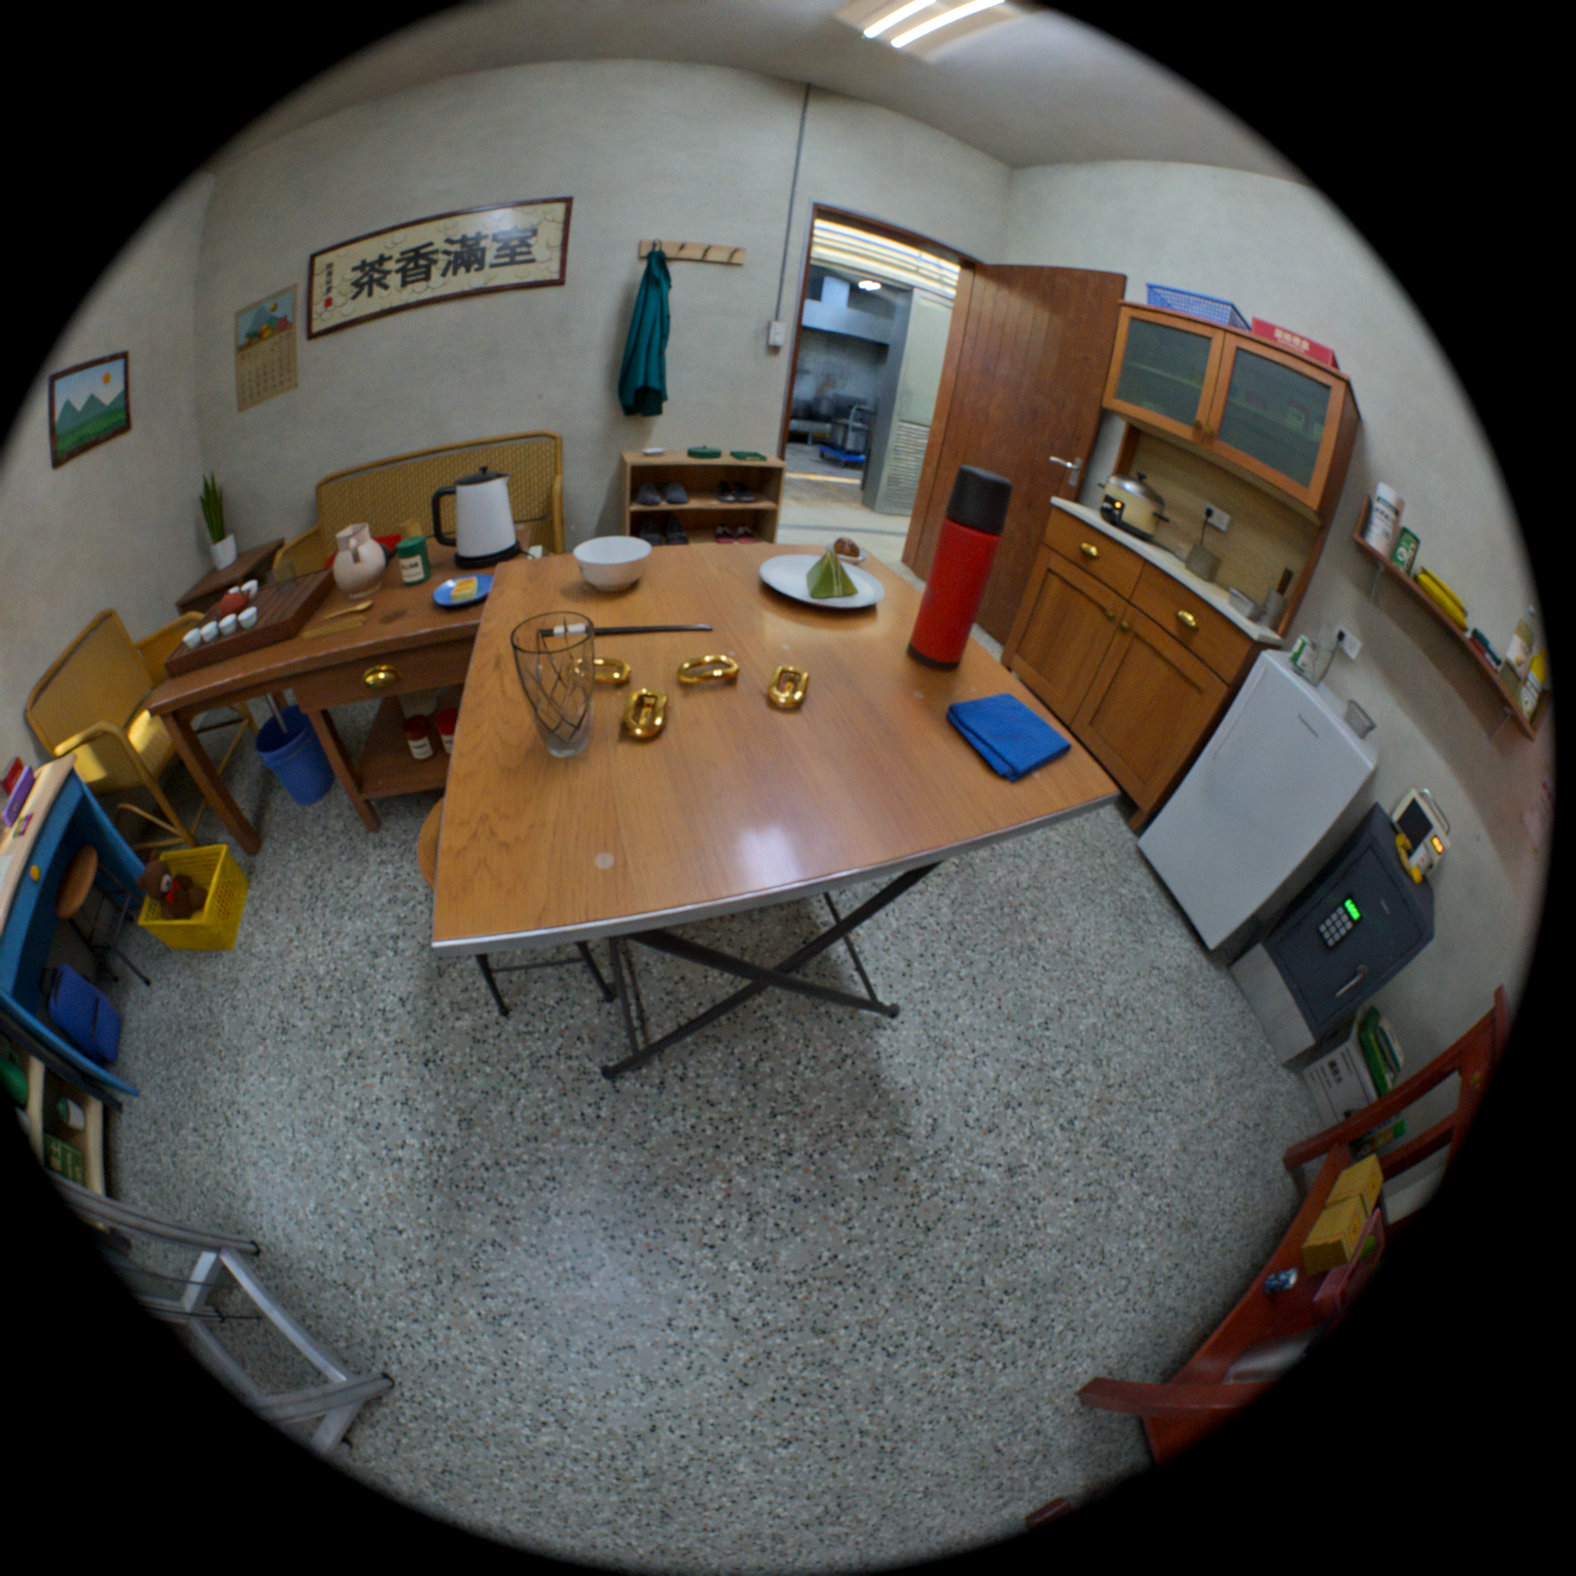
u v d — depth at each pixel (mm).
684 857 395
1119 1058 907
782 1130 821
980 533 516
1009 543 2166
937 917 1216
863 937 1163
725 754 485
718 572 802
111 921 654
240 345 834
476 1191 633
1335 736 660
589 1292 530
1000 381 1845
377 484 1630
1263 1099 708
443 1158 664
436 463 1697
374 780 1144
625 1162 742
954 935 1178
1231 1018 936
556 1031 918
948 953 1140
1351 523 624
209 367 793
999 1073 910
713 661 575
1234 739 999
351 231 754
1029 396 1728
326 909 994
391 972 927
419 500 1751
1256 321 517
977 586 561
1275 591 957
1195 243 596
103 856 587
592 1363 411
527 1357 389
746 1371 433
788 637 662
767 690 548
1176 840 1233
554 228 1158
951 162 1101
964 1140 800
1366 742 637
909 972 1099
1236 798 1005
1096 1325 397
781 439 2187
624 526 2064
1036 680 1874
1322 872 871
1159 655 1292
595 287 1434
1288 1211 385
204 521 1239
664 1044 789
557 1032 917
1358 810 785
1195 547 1174
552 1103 805
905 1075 915
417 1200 580
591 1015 957
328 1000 830
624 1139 776
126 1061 414
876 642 681
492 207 972
